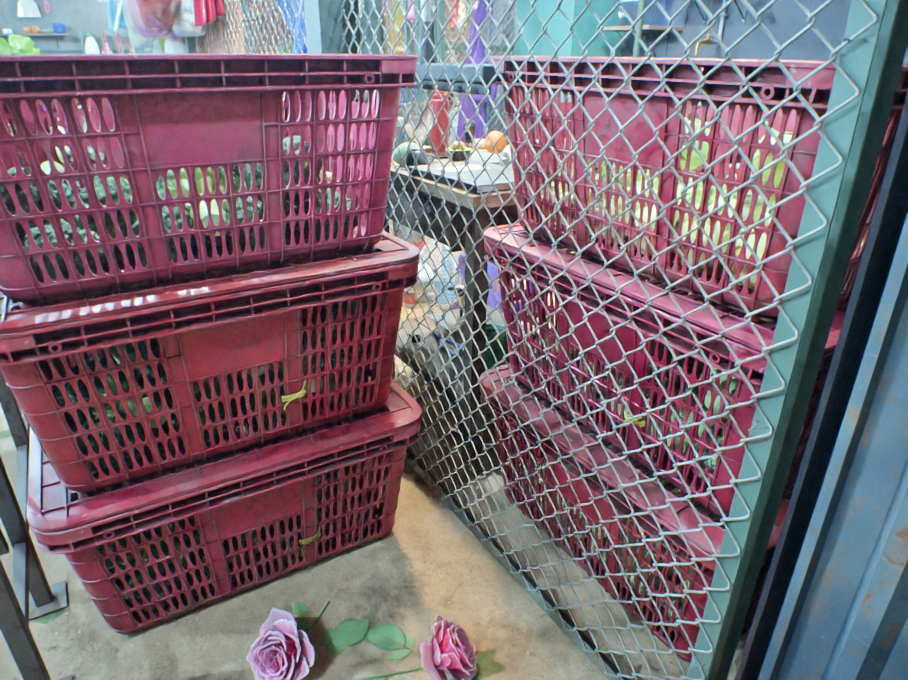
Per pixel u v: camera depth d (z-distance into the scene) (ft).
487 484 5.293
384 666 3.691
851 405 2.146
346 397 4.083
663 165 2.936
